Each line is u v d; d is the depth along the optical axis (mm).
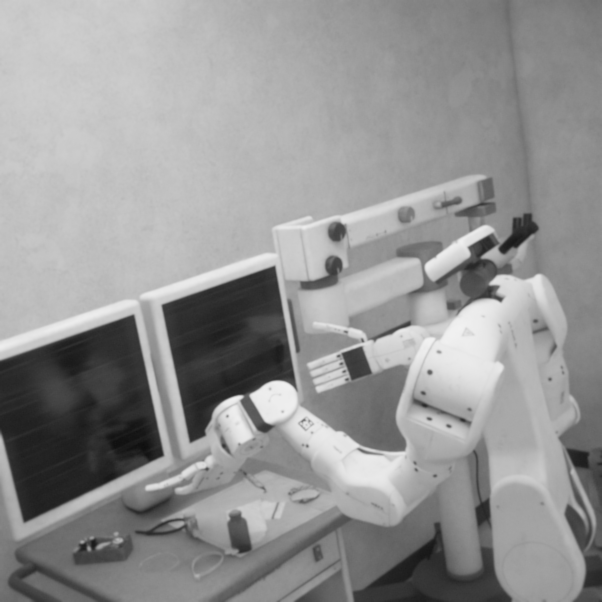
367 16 3140
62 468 1861
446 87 3451
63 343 1852
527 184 3847
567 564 1678
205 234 2701
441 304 2718
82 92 2407
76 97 2395
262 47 2824
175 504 2172
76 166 2403
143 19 2527
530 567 1708
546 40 3626
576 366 3925
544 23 3613
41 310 2350
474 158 3587
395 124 3260
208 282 2101
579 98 3595
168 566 1883
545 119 3720
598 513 3287
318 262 2352
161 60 2572
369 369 2236
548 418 1774
